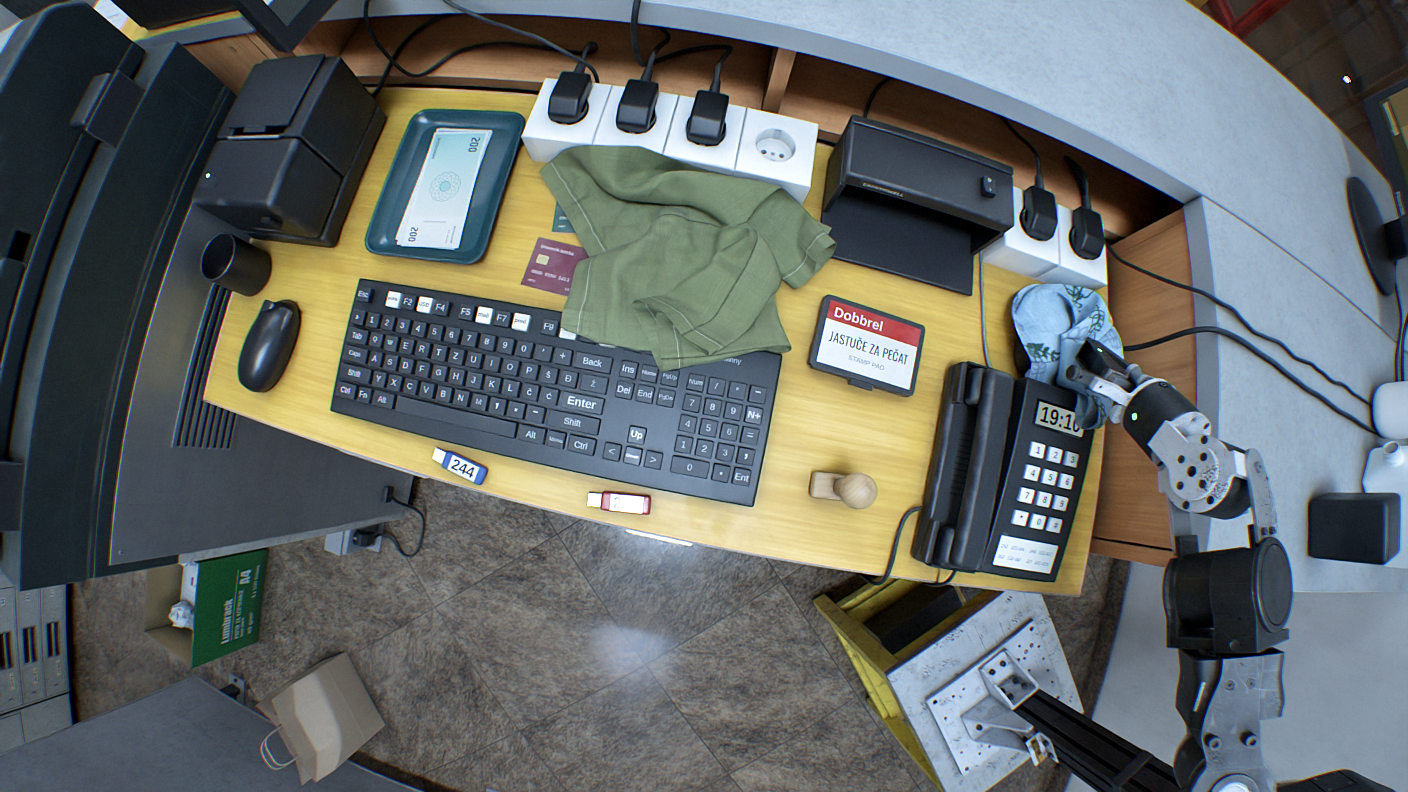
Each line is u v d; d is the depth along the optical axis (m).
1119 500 0.424
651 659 1.129
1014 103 0.358
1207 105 0.364
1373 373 0.320
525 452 0.447
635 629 1.140
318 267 0.483
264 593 1.134
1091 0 0.379
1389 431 0.280
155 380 0.406
